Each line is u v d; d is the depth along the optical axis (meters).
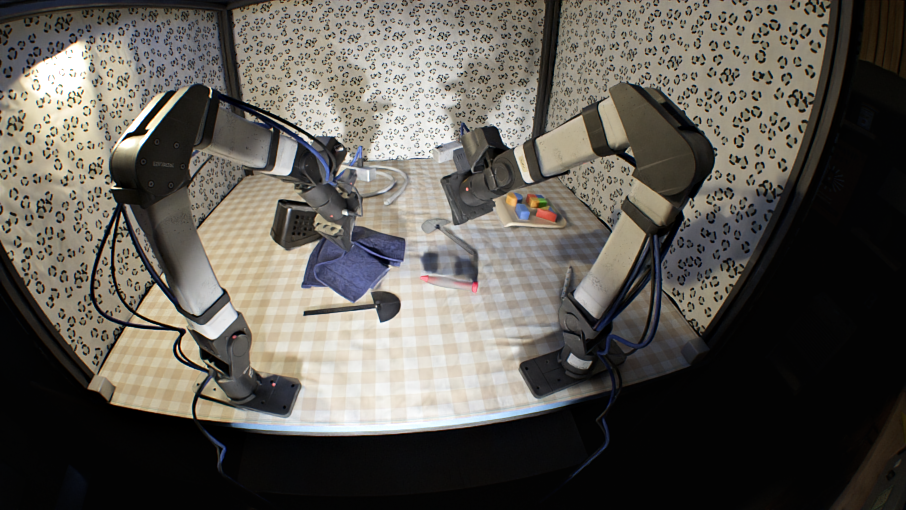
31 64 0.189
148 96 0.564
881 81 0.527
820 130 0.231
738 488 0.878
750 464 0.952
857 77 0.696
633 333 0.568
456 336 0.567
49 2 0.156
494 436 1.044
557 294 0.661
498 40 1.059
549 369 0.497
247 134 0.348
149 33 0.500
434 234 0.837
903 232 0.586
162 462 0.728
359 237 0.713
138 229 0.580
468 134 0.524
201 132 0.274
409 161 1.285
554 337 0.566
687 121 0.269
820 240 1.233
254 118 1.104
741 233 0.440
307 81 1.063
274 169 0.412
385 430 0.462
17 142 0.207
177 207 0.270
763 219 0.391
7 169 0.196
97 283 0.437
